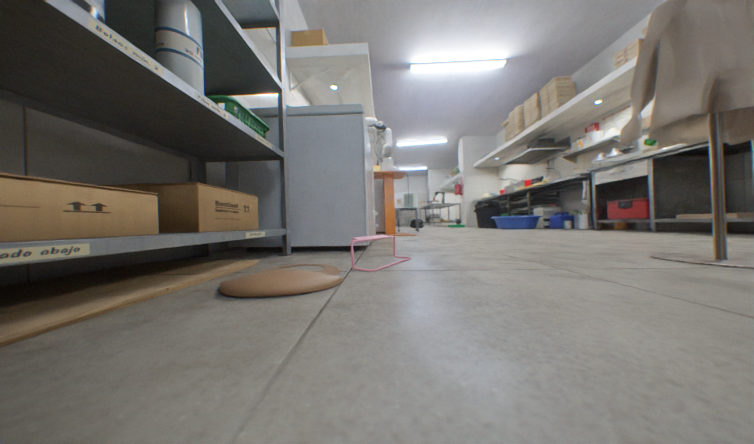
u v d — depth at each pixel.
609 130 2.567
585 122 3.019
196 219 0.510
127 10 0.546
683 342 0.204
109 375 0.173
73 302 0.312
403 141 5.678
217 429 0.125
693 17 0.547
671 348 0.195
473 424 0.125
